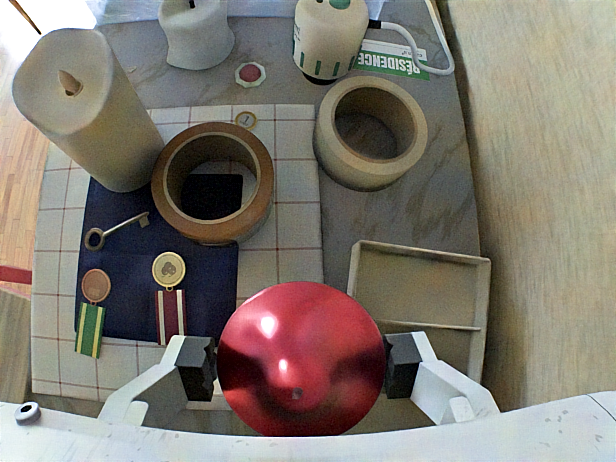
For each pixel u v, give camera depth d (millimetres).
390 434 70
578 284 216
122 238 311
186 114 345
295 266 319
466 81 394
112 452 61
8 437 61
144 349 291
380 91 317
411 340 111
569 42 215
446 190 348
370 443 67
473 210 345
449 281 285
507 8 289
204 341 113
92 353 282
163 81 353
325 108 302
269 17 383
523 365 271
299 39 298
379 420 255
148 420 82
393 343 111
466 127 402
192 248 314
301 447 67
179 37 306
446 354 271
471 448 62
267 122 349
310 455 65
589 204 208
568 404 68
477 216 379
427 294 282
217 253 315
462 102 409
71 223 311
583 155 213
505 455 59
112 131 232
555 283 243
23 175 1193
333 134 297
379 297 278
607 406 66
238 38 373
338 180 330
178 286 306
